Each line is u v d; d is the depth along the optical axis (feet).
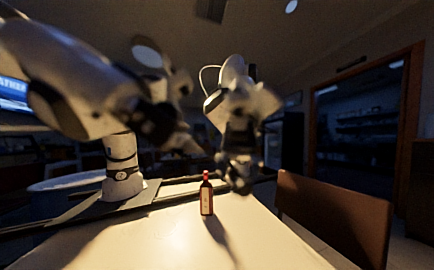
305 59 6.465
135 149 1.622
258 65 6.914
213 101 0.941
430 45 3.392
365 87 9.721
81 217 1.117
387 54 4.121
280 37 5.011
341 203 1.288
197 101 13.271
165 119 0.484
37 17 4.010
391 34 4.027
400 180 3.949
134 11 3.886
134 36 4.819
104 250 0.880
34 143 4.505
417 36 3.577
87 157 8.344
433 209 2.827
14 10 0.824
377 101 9.584
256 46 5.476
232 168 0.621
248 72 1.693
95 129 0.632
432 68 3.376
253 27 4.533
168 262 0.785
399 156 4.019
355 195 1.198
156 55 5.344
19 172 3.104
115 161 1.400
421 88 3.545
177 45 5.324
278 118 6.966
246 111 0.509
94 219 1.196
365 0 3.705
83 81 0.423
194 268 0.745
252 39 5.083
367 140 9.336
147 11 3.894
